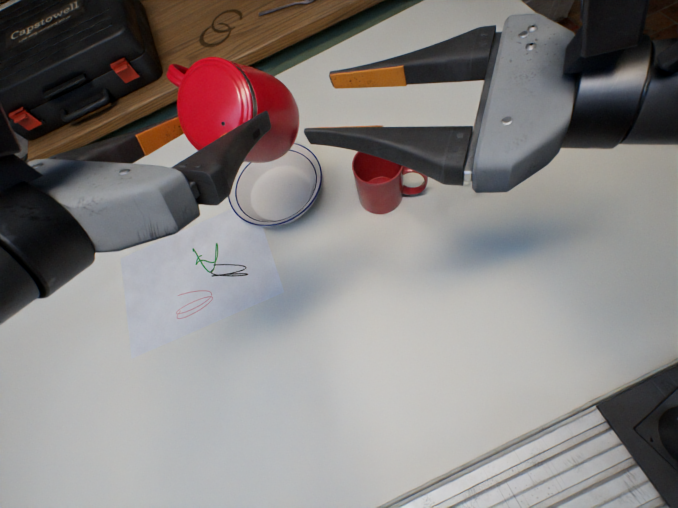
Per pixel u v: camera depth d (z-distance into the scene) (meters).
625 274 0.479
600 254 0.495
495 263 0.519
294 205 0.616
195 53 0.793
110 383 0.570
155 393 0.548
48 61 0.684
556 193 0.541
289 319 0.550
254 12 0.808
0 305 0.152
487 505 0.382
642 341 0.445
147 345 0.582
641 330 0.450
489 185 0.209
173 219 0.188
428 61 0.255
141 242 0.190
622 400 0.389
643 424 0.374
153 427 0.528
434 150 0.215
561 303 0.481
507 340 0.477
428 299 0.519
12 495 0.532
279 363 0.527
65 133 0.777
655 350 0.439
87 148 0.256
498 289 0.504
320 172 0.585
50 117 0.759
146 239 0.190
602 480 0.375
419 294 0.524
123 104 0.775
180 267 0.628
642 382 0.393
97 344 0.602
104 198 0.170
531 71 0.207
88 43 0.680
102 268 0.663
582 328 0.464
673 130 0.181
